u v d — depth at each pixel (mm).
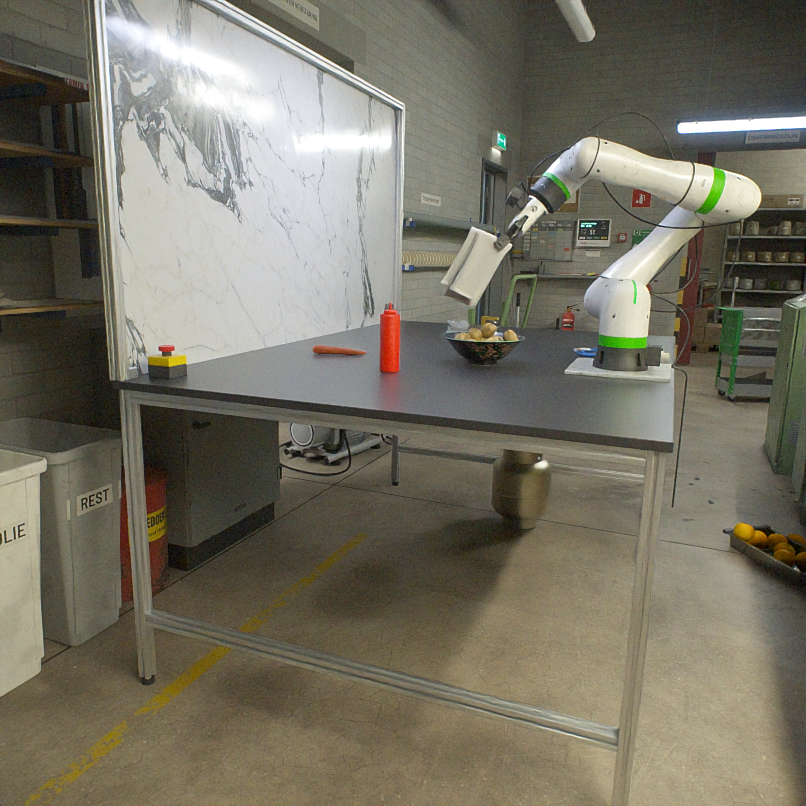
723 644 2113
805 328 3629
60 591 1975
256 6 3202
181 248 1865
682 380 6742
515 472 2874
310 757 1604
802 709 1814
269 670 1933
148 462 2484
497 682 1901
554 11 7377
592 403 1530
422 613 2258
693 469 3877
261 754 1610
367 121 2861
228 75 1981
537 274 7763
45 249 2286
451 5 5414
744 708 1813
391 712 1767
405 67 4744
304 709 1772
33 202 2228
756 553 2691
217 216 1997
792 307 3798
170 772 1549
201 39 1859
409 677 1559
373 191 2984
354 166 2790
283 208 2323
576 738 1409
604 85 7320
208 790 1499
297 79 2326
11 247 2173
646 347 1946
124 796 1478
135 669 1925
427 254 5129
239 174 2076
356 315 2945
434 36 5162
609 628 2191
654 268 2065
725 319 5872
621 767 1386
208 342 2014
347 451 3904
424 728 1710
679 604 2353
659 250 2053
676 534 2953
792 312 3776
